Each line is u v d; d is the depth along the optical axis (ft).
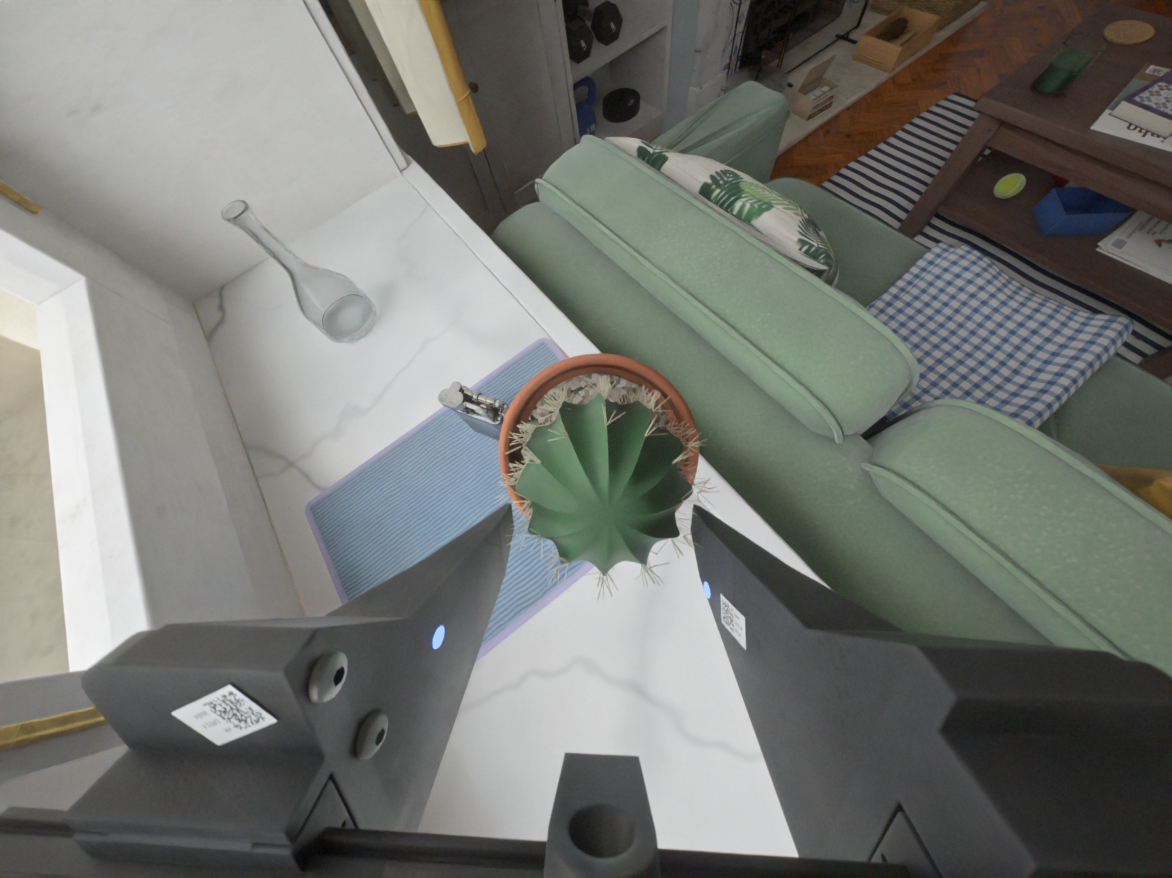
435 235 1.655
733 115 2.891
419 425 1.302
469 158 4.386
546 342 1.348
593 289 1.748
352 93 1.544
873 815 0.173
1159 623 0.928
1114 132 2.938
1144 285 3.447
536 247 1.902
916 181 4.788
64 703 0.590
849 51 5.756
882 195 4.789
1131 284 3.469
